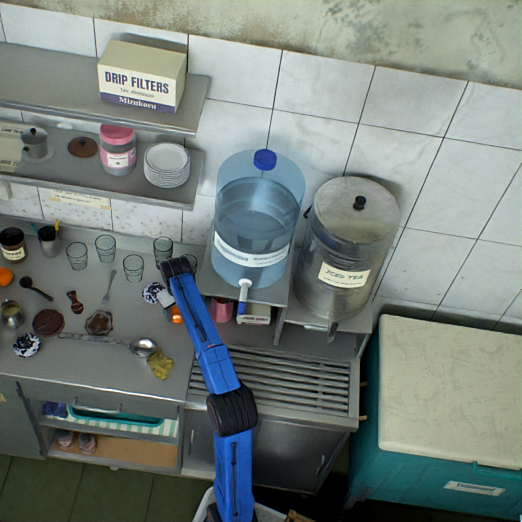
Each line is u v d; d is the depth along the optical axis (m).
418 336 2.463
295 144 2.032
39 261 2.427
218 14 1.717
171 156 1.975
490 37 1.687
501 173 2.037
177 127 1.713
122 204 2.330
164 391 2.185
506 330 2.681
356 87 1.848
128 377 2.199
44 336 2.250
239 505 2.040
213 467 2.742
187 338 2.312
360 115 1.922
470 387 2.362
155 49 1.732
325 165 2.087
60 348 2.232
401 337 2.451
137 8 1.728
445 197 2.140
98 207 2.353
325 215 1.938
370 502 2.928
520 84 1.785
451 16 1.654
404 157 2.028
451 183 2.090
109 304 2.355
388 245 1.969
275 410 2.192
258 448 2.486
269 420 2.280
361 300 2.167
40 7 1.756
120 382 2.186
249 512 2.096
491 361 2.436
